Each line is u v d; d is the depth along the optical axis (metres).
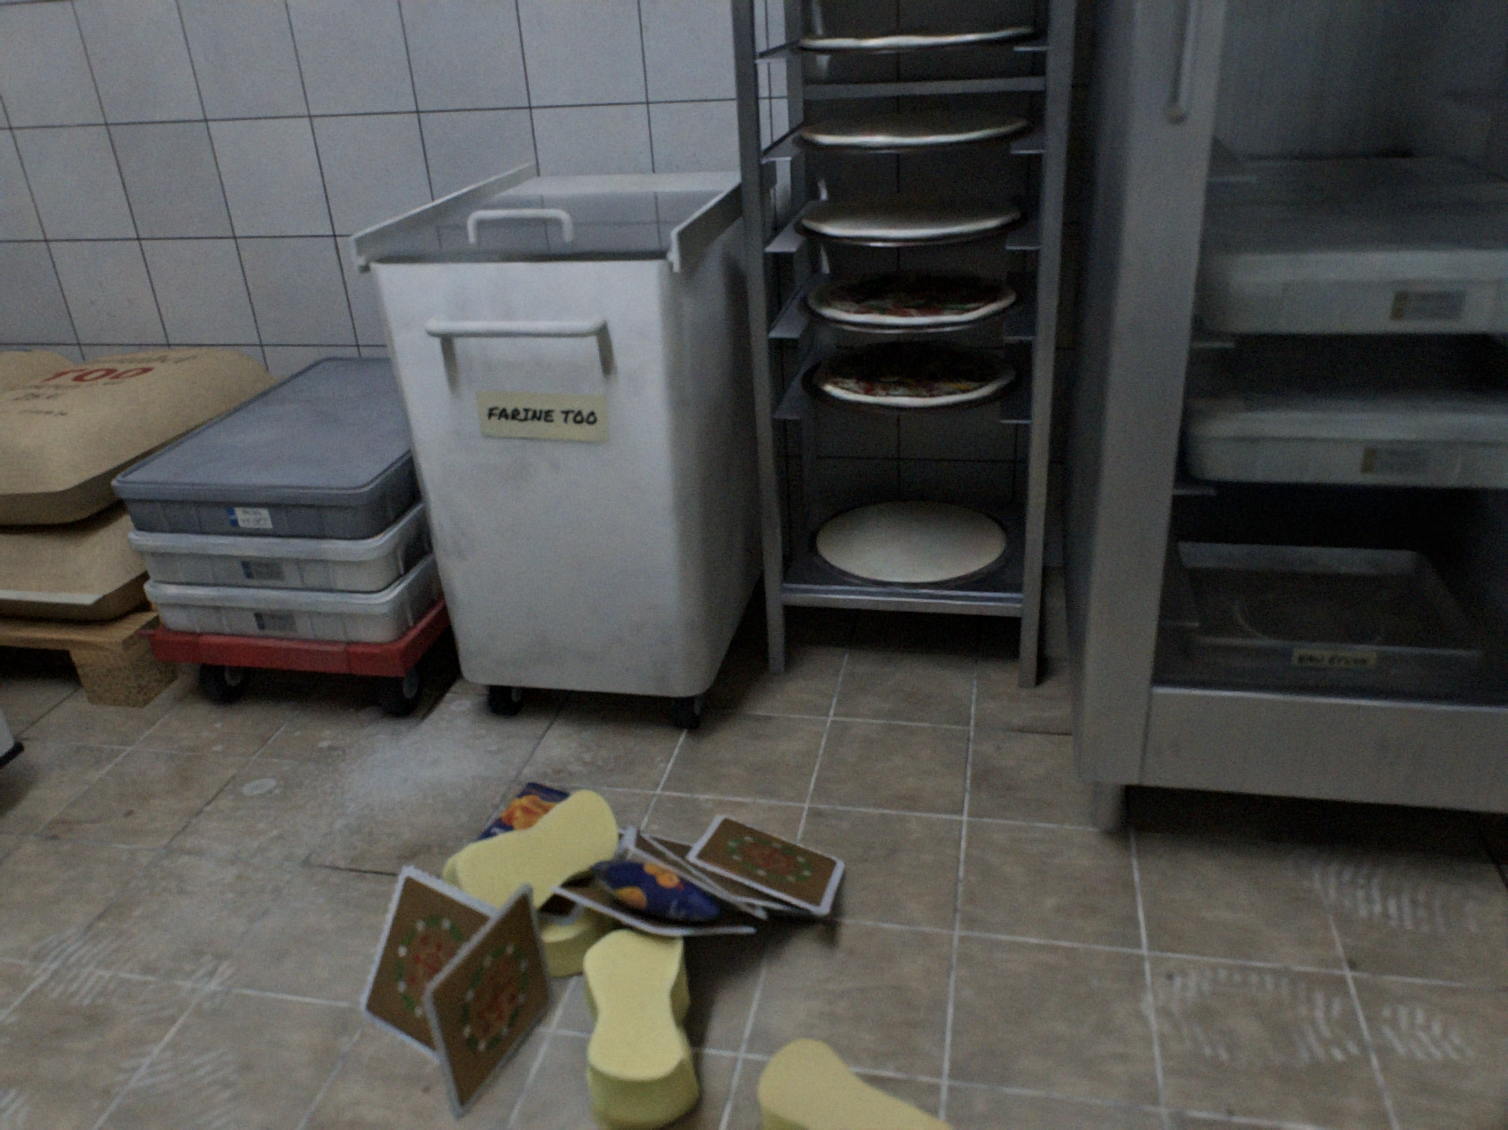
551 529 1.556
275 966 1.352
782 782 1.606
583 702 1.812
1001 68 1.778
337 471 1.655
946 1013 1.238
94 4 2.016
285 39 1.977
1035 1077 1.161
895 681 1.816
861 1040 1.213
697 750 1.683
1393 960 1.268
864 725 1.715
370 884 1.468
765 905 1.396
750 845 1.407
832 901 1.334
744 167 1.518
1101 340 1.262
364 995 1.279
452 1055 1.125
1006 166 1.838
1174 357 1.127
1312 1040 1.182
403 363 1.486
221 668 1.832
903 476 2.104
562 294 1.399
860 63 1.814
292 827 1.577
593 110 1.927
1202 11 0.995
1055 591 2.043
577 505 1.531
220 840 1.561
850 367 1.793
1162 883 1.392
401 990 1.252
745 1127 1.129
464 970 1.127
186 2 1.983
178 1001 1.312
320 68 1.987
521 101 1.944
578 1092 1.175
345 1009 1.289
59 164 2.164
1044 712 1.719
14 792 1.684
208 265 2.195
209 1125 1.165
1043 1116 1.122
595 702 1.815
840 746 1.672
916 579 1.782
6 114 2.141
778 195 1.928
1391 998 1.223
